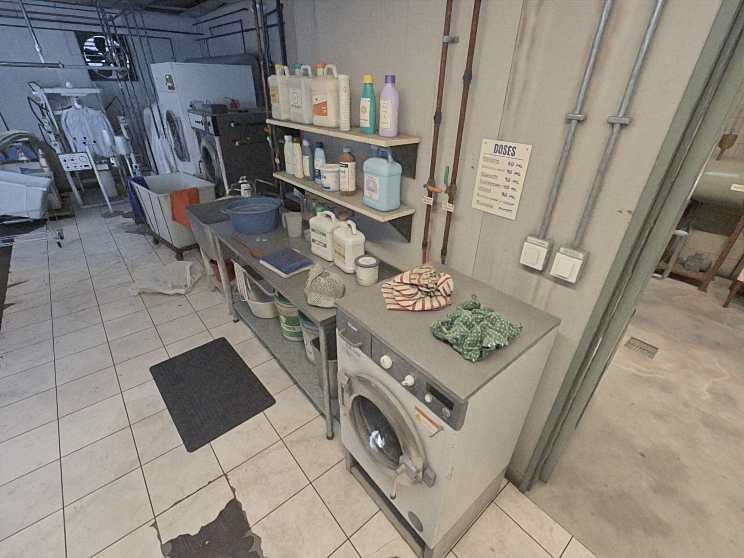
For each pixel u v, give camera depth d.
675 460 1.930
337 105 1.739
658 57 0.879
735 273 3.730
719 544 1.577
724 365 2.603
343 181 1.836
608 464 1.902
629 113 0.958
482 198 1.395
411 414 1.119
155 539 1.555
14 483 1.757
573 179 1.120
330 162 2.145
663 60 0.874
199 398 2.239
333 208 2.205
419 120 1.519
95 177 6.117
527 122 1.173
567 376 1.351
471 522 1.627
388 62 1.549
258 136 3.892
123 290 3.373
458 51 1.281
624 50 0.925
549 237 1.240
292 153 2.219
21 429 2.027
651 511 1.695
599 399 2.298
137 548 1.524
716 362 2.630
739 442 2.036
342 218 1.871
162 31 5.965
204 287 3.448
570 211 1.158
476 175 1.388
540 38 1.065
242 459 1.890
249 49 5.212
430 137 1.502
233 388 2.313
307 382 2.132
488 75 1.224
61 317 2.977
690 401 2.297
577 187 1.118
